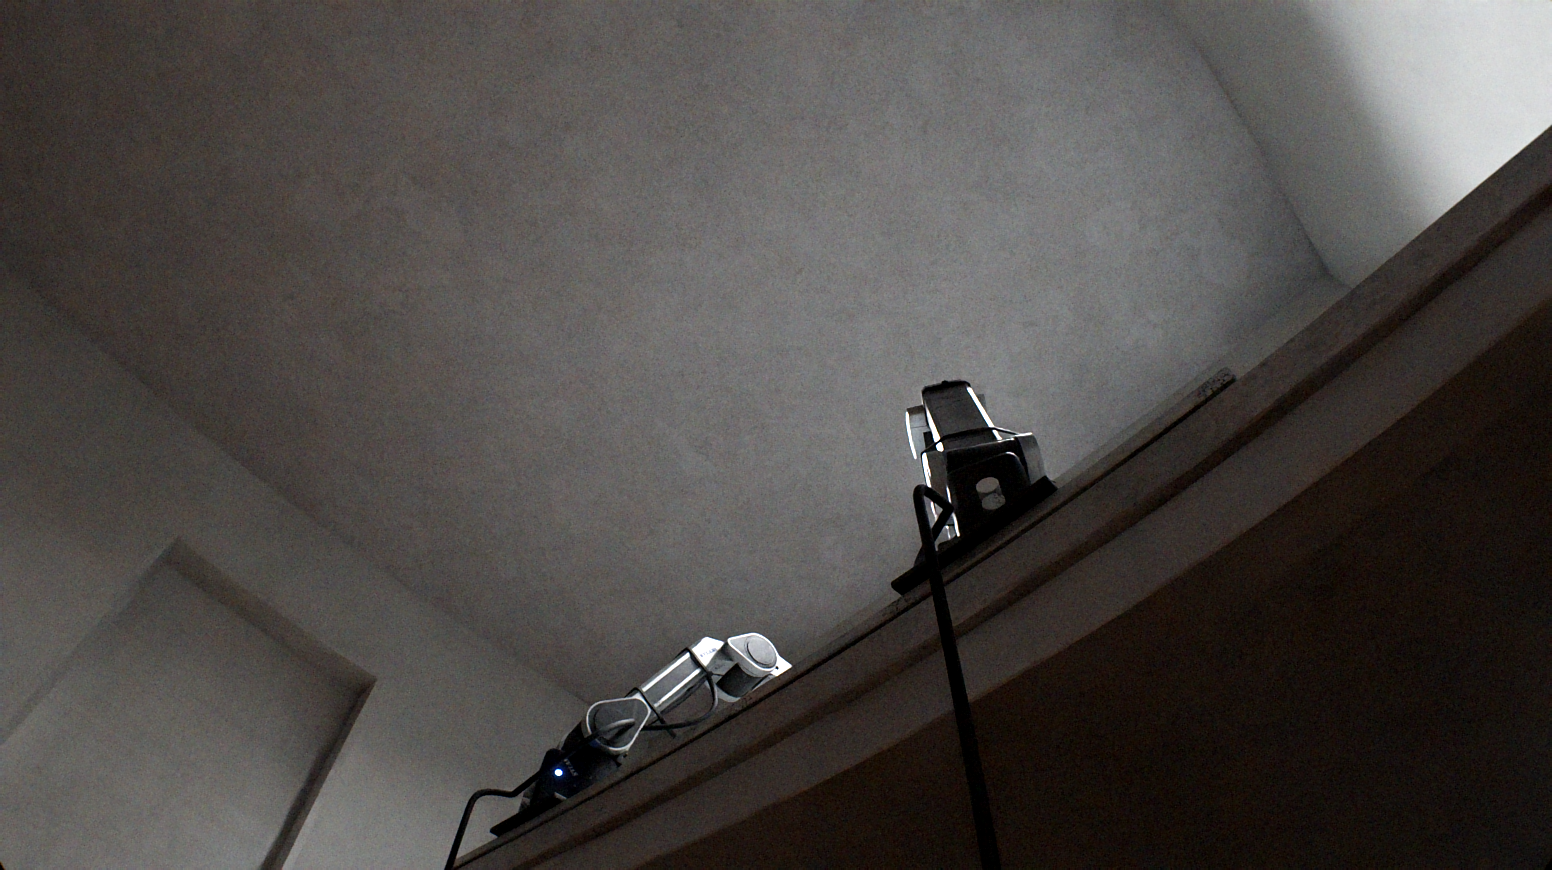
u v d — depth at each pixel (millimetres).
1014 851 569
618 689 3154
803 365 2313
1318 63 1258
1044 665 373
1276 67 1437
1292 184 1847
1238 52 1556
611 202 2064
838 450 2470
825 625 2896
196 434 2513
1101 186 1983
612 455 2511
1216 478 356
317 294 2228
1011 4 1747
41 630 1699
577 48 1844
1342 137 1386
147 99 1879
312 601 2516
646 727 833
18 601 1687
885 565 2724
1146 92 1838
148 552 2109
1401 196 1314
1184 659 440
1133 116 1875
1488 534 384
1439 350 288
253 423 2502
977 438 645
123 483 2163
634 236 2115
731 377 2343
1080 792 521
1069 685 382
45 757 1636
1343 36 1108
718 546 2701
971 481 528
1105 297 2155
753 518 2629
